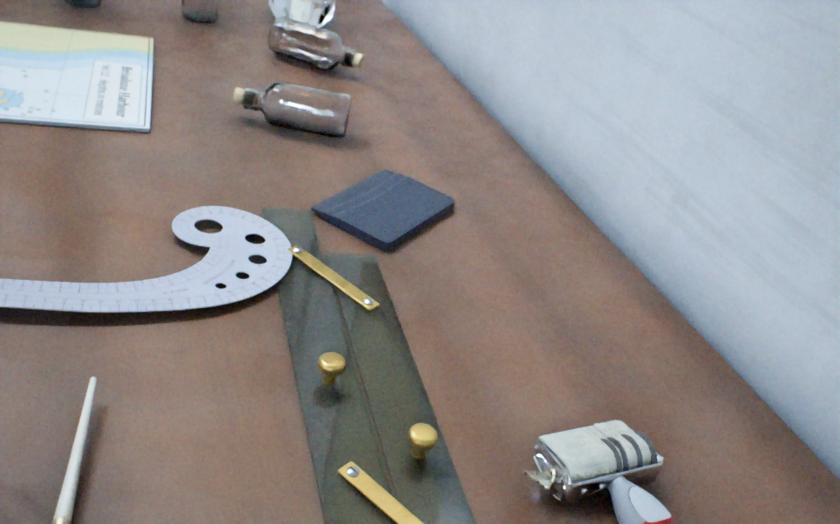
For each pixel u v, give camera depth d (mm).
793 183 530
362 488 403
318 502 398
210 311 500
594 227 698
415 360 502
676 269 636
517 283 599
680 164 626
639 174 670
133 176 612
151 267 525
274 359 476
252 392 450
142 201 586
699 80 603
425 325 534
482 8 898
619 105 689
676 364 556
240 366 466
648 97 655
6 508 360
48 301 463
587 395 509
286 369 472
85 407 399
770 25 541
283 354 482
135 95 715
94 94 700
